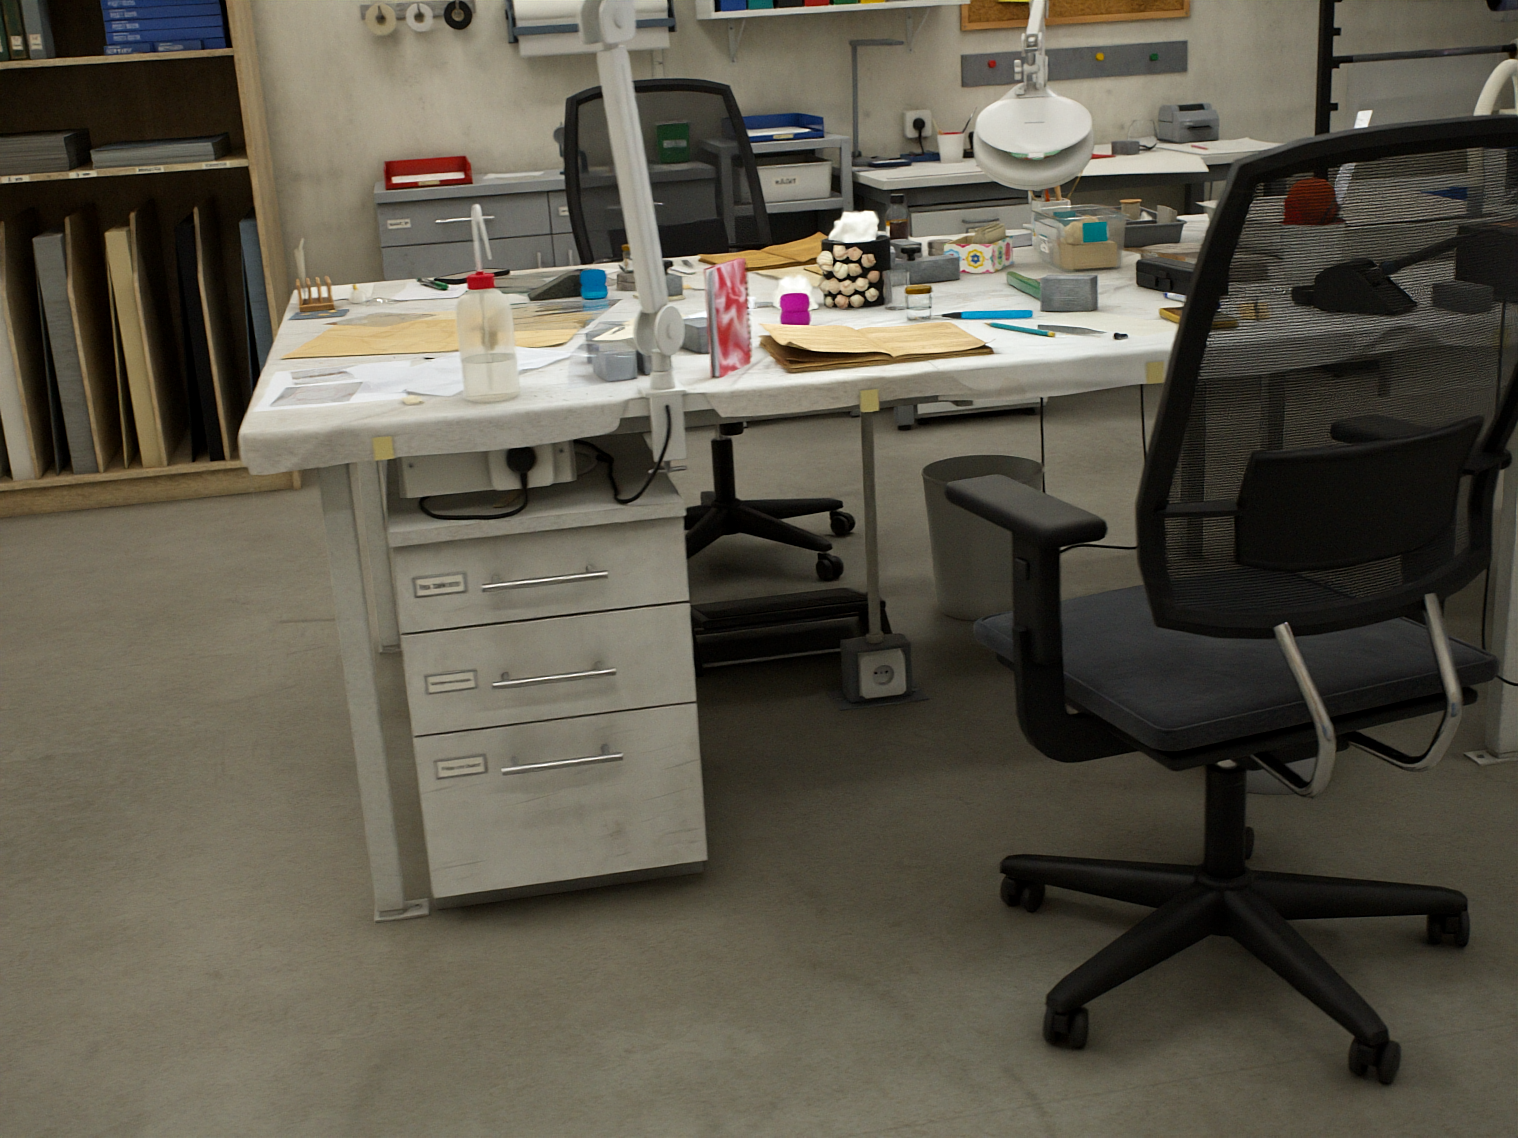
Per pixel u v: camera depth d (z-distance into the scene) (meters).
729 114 4.248
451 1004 2.356
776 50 5.647
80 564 4.497
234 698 3.509
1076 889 2.415
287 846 2.848
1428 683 2.054
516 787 2.511
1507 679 2.847
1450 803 2.758
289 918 2.613
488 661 2.450
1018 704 2.094
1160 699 2.012
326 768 3.144
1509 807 2.733
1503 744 2.882
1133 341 2.536
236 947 2.538
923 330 2.662
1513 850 2.599
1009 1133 2.018
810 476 4.929
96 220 5.356
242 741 3.289
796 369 2.455
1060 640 2.050
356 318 3.165
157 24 4.848
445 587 2.407
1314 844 2.652
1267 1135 1.988
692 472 5.049
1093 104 5.896
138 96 5.298
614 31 2.164
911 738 3.124
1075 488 4.650
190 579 4.314
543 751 2.503
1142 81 5.906
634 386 2.429
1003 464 3.803
